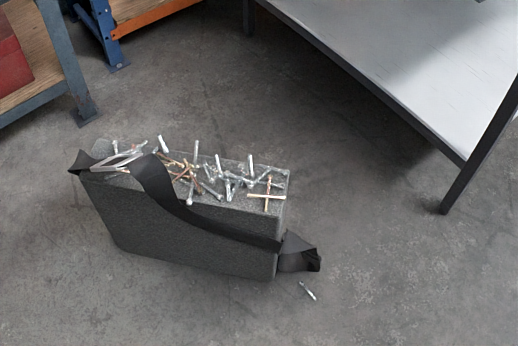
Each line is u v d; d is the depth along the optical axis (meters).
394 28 1.229
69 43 1.088
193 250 0.951
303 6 1.283
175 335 0.941
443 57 1.158
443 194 1.164
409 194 1.164
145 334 0.940
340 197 1.158
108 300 0.984
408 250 1.066
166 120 1.312
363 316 0.969
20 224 1.096
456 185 1.023
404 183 1.185
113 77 1.428
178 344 0.929
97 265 1.035
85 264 1.036
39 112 1.337
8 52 1.024
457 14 1.293
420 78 1.103
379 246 1.074
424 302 0.985
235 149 1.249
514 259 1.044
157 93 1.380
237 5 1.671
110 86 1.402
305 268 1.028
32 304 0.967
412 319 0.962
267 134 1.282
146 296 0.993
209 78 1.420
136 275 1.024
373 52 1.159
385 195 1.162
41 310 0.960
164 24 1.599
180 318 0.965
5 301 0.966
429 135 1.023
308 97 1.372
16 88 1.113
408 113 1.049
